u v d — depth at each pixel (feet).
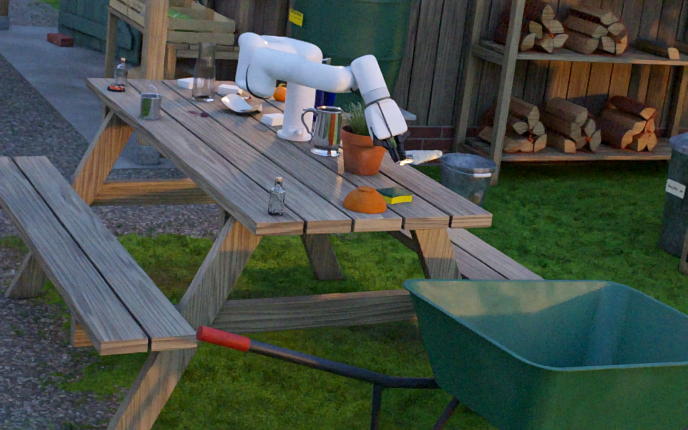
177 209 18.854
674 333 11.667
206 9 22.406
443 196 12.173
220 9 24.571
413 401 13.427
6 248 16.309
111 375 13.127
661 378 10.255
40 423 11.937
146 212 18.527
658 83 25.506
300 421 12.661
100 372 13.163
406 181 12.533
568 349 11.927
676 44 24.976
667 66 25.487
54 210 13.403
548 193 22.489
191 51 21.186
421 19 22.522
